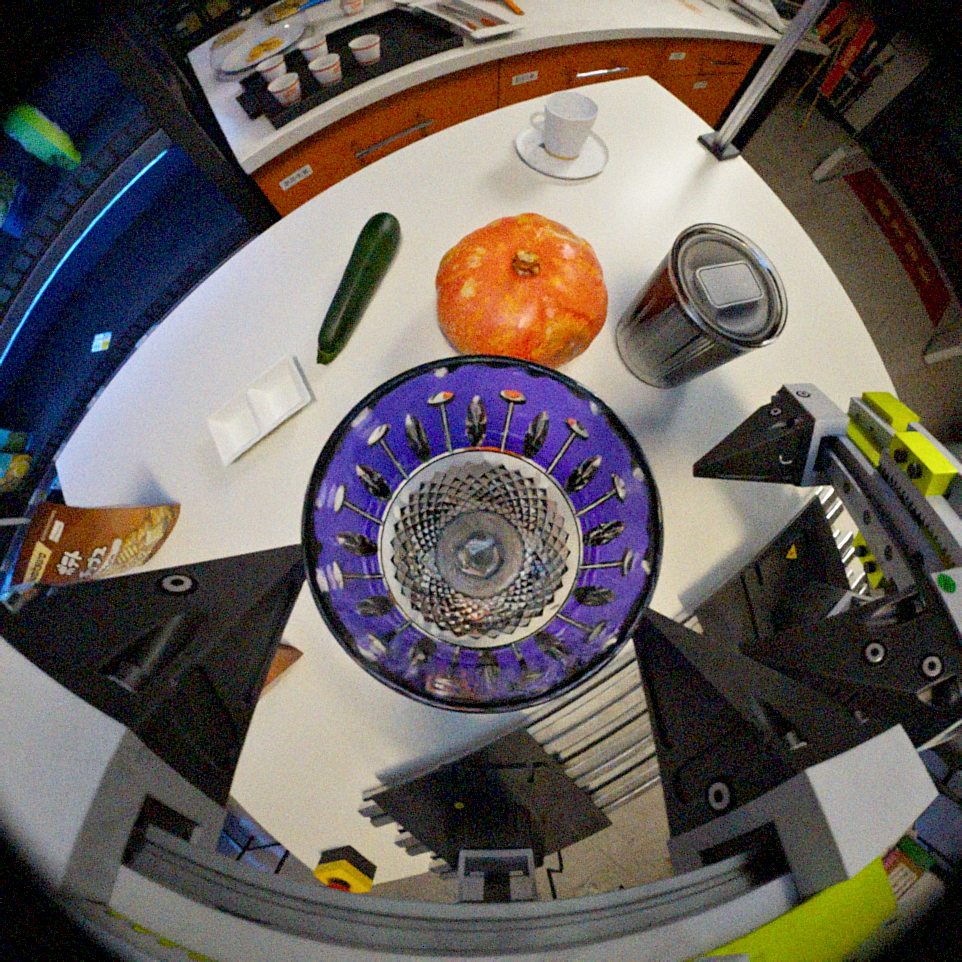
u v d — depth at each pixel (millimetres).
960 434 1292
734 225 419
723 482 411
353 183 409
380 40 354
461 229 411
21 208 187
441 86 424
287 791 393
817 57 971
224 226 493
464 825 313
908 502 88
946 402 1291
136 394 399
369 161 517
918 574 74
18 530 476
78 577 263
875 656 61
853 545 127
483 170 413
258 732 394
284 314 405
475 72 419
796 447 145
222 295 404
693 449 411
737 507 411
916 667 50
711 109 728
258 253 405
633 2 373
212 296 403
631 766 387
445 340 408
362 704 399
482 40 361
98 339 483
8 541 464
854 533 415
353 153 480
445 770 344
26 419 475
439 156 412
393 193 410
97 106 204
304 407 404
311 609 400
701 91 631
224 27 664
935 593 57
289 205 504
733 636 362
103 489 395
